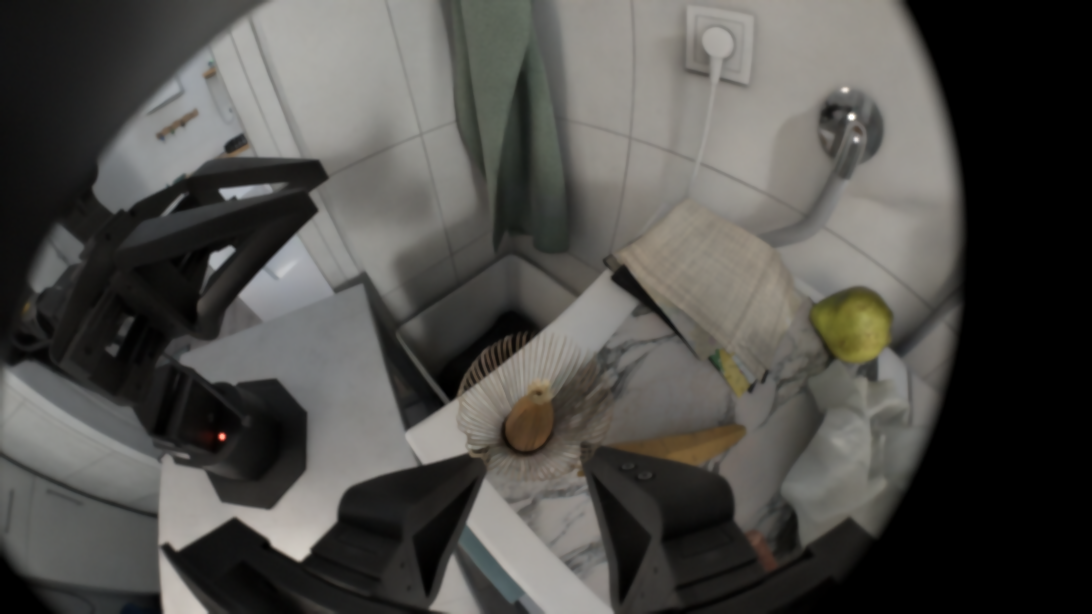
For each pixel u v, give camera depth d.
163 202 0.121
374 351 0.394
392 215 0.543
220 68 0.265
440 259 0.671
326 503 0.231
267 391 0.354
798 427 0.070
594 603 0.060
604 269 0.526
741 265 0.176
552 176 0.434
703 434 0.101
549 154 0.415
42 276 0.620
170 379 0.227
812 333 0.106
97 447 0.298
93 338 0.051
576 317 0.219
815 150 0.113
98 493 0.301
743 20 0.116
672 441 0.105
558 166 0.427
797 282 0.147
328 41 0.330
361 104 0.409
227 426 0.242
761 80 0.139
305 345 0.423
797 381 0.093
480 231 0.701
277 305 0.742
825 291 0.133
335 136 0.413
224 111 1.251
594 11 0.265
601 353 0.187
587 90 0.360
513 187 0.563
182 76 1.007
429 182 0.553
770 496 0.053
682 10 0.171
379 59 0.385
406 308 0.687
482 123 0.397
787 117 0.130
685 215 0.239
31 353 0.106
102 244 0.075
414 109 0.463
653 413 0.139
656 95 0.270
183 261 0.117
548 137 0.401
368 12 0.333
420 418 0.940
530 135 0.430
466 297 0.757
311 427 0.313
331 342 0.420
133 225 0.096
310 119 0.378
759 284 0.155
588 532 0.097
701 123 0.234
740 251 0.187
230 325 1.506
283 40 0.296
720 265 0.186
